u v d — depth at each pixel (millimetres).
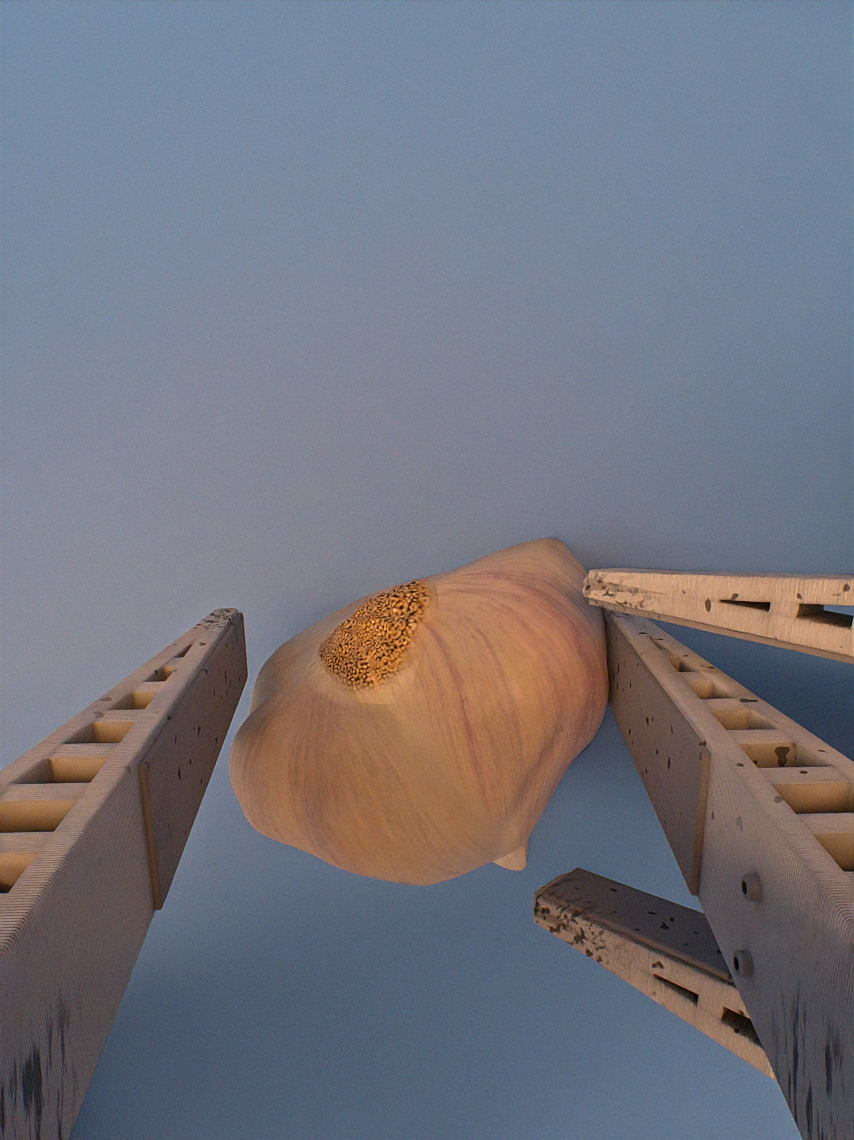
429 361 191
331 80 192
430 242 192
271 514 191
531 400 192
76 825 88
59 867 81
